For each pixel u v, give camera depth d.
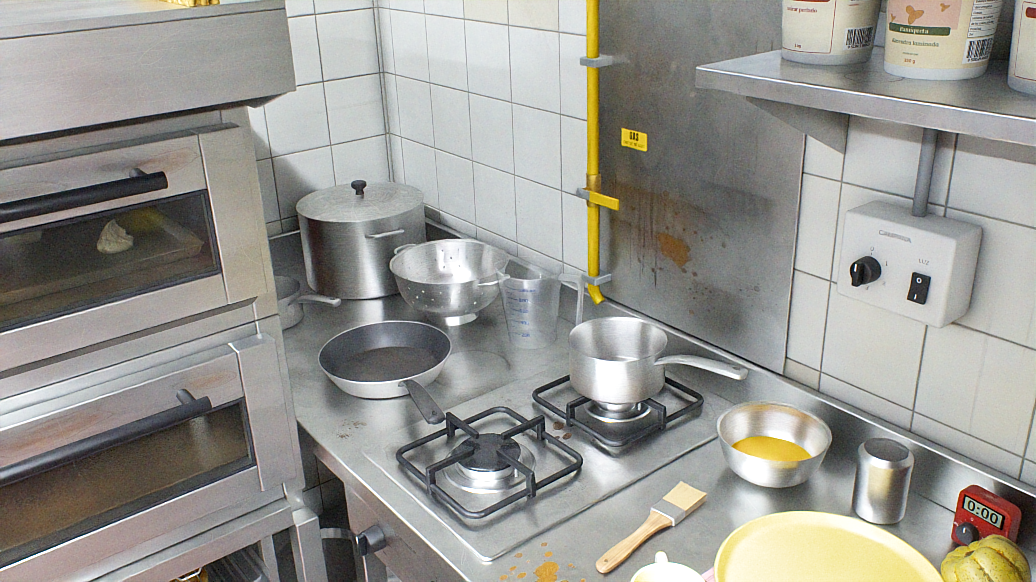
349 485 1.382
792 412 1.351
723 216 1.425
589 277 1.674
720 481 1.305
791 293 1.369
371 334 1.722
